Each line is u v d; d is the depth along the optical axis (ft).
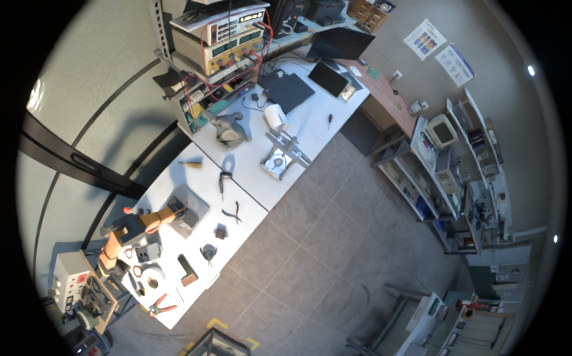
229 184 3.144
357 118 7.646
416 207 7.021
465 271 9.105
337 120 4.200
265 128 3.582
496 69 1.862
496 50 1.361
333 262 5.881
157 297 2.238
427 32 3.035
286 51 4.820
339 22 2.676
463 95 3.715
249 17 1.232
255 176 3.318
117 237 1.239
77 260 1.327
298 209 5.919
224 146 3.091
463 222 7.424
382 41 4.490
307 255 5.674
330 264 5.834
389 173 6.806
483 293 8.783
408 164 5.870
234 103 3.498
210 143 3.183
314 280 5.550
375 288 6.160
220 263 2.800
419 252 7.321
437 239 8.032
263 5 1.232
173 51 1.740
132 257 2.252
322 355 4.887
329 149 6.783
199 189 2.960
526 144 2.087
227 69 1.738
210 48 1.281
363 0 3.124
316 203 6.152
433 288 7.334
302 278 5.453
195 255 2.695
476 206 5.489
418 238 7.451
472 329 2.173
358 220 6.522
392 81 5.600
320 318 5.278
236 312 4.579
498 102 2.565
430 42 3.260
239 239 2.995
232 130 2.702
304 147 3.751
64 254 1.012
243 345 4.291
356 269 6.083
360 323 5.638
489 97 2.808
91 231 2.089
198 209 2.841
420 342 3.410
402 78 5.191
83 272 1.326
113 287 2.397
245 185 3.228
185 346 3.623
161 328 3.545
